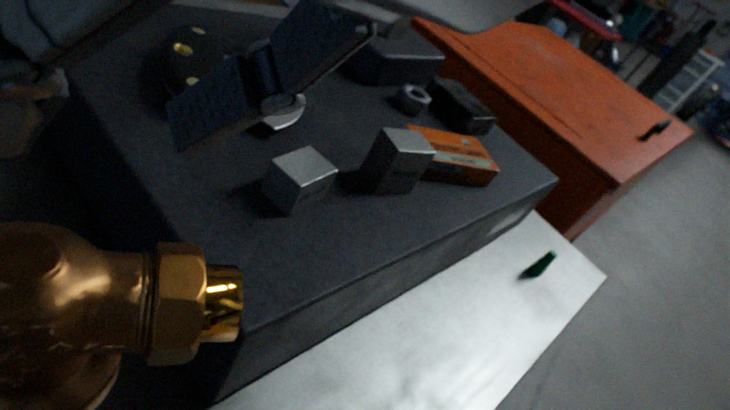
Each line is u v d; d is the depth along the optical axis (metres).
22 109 0.080
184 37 0.316
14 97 0.074
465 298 0.413
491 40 0.941
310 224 0.268
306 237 0.259
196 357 0.239
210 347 0.224
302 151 0.272
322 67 0.098
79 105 0.268
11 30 0.066
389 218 0.305
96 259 0.139
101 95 0.270
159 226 0.231
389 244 0.286
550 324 0.439
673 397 1.874
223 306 0.154
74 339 0.133
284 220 0.261
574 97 0.897
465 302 0.409
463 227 0.337
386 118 0.408
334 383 0.298
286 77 0.106
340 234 0.273
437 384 0.332
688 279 2.759
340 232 0.274
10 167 0.310
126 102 0.275
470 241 0.394
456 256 0.403
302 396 0.282
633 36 10.379
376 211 0.304
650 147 0.872
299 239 0.255
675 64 5.099
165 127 0.274
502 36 1.013
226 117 0.118
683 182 4.236
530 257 0.510
